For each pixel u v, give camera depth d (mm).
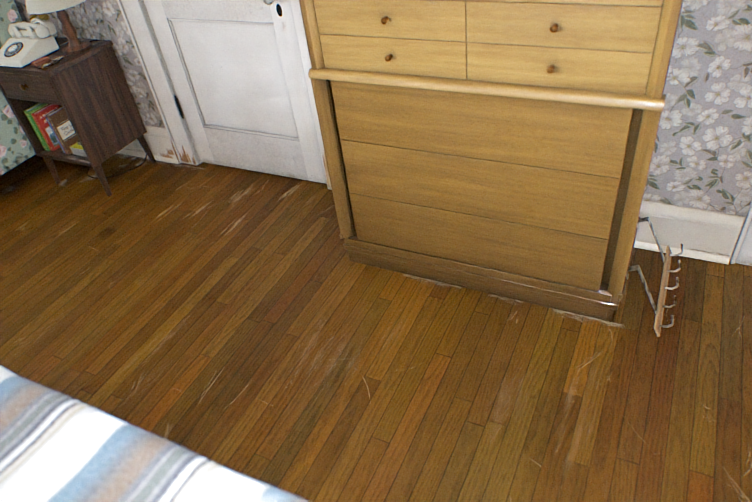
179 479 862
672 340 1757
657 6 1243
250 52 2370
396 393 1722
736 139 1745
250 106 2560
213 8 2298
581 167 1541
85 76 2547
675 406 1583
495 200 1732
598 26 1316
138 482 866
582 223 1649
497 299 1974
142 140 2919
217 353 1928
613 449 1508
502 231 1795
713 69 1653
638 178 1483
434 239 1944
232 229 2470
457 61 1521
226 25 2336
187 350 1954
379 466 1546
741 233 1894
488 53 1471
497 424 1604
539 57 1420
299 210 2524
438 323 1920
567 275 1791
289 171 2696
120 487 862
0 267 2448
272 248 2336
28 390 1035
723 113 1715
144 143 2933
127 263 2368
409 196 1872
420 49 1546
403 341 1877
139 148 3060
